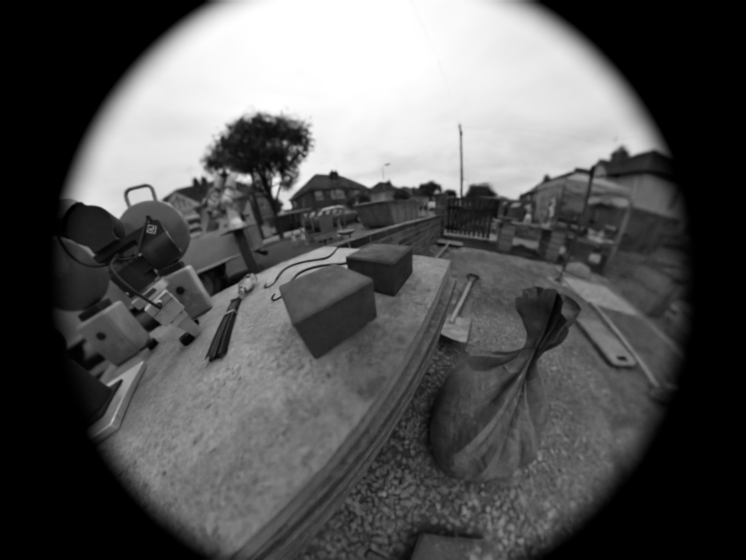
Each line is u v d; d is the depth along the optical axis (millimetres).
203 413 68
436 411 337
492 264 1503
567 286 828
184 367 107
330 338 144
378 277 231
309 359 141
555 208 3157
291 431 75
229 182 934
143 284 80
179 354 124
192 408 67
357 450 90
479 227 2533
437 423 299
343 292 143
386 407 127
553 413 237
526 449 136
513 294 949
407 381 152
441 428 274
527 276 1147
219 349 137
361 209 4822
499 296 967
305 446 66
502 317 769
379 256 232
